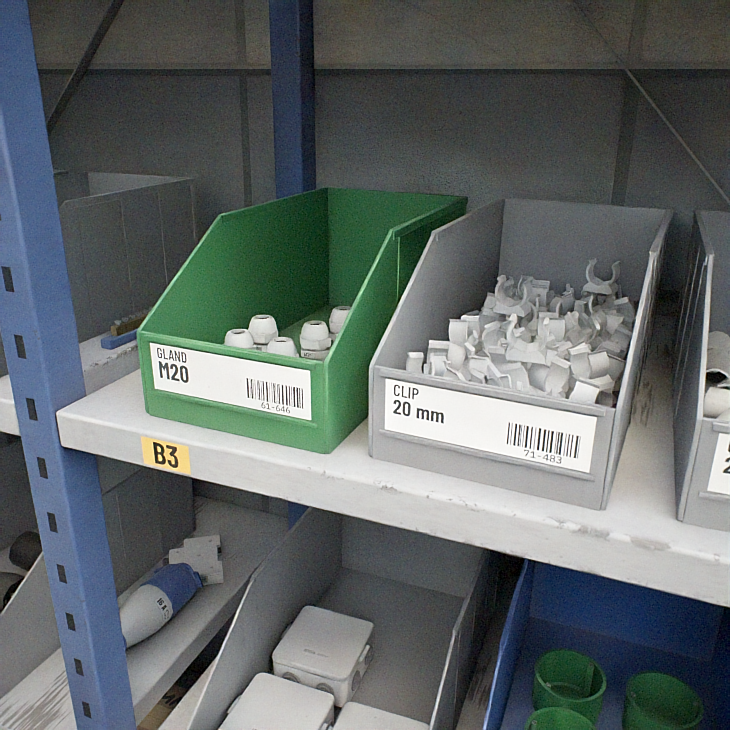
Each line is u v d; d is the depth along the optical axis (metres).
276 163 0.838
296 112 0.807
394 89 0.797
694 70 0.683
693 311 0.485
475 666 0.795
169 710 0.980
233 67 0.864
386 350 0.454
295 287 0.695
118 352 0.642
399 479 0.438
